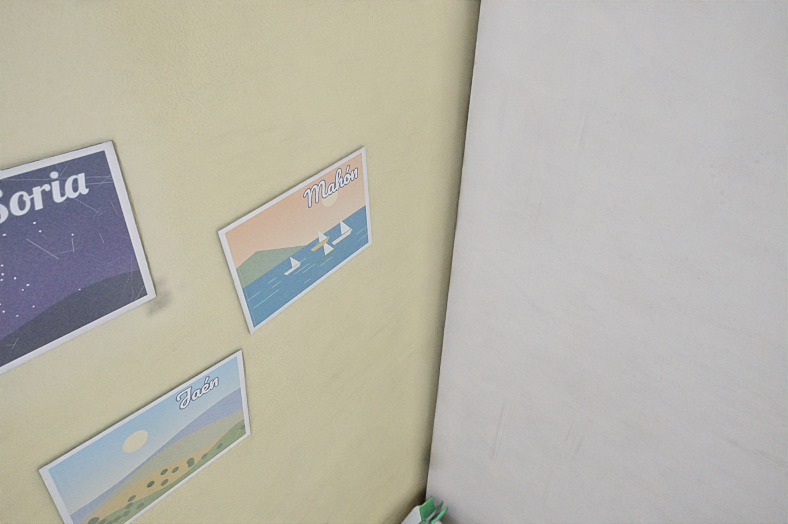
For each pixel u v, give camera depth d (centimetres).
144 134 27.7
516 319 59.9
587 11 39.4
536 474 71.5
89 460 33.4
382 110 42.6
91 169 26.0
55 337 28.1
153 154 28.5
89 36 23.7
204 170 31.5
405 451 82.5
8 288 25.2
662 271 45.4
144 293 31.5
